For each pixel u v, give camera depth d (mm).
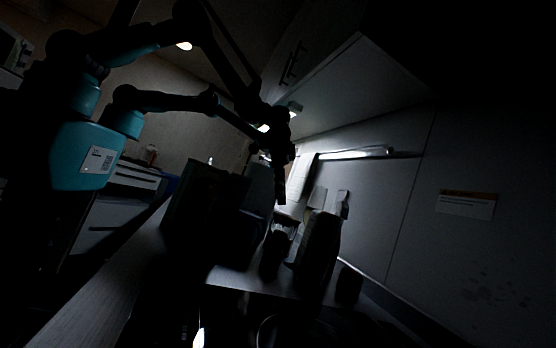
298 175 1252
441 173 592
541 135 447
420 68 643
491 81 569
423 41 643
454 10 632
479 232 476
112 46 645
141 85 3432
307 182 1187
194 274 393
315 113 1099
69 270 1483
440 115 659
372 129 909
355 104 890
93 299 254
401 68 627
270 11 1881
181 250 478
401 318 539
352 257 756
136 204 1757
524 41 536
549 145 431
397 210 667
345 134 1076
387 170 758
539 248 395
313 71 780
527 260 402
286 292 458
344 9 707
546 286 373
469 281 462
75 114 633
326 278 626
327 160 1137
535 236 404
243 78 3195
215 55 665
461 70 654
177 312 273
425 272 540
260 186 802
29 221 736
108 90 3285
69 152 691
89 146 748
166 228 555
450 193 554
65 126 658
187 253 474
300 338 312
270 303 378
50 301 1332
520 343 375
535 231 406
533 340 364
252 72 622
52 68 597
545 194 412
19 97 621
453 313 467
